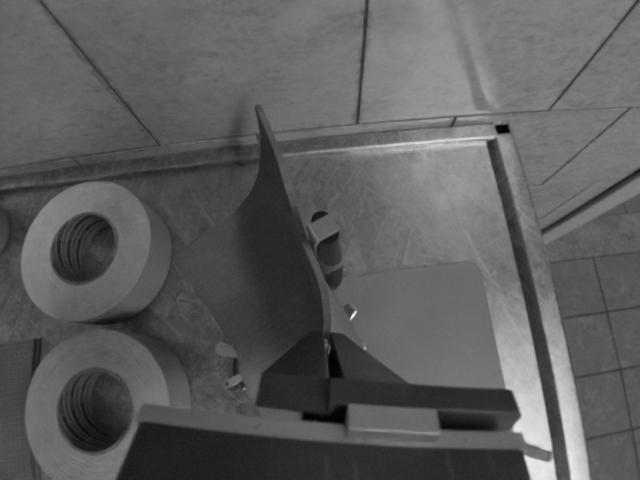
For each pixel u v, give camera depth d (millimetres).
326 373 104
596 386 1104
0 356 323
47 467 258
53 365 282
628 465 1023
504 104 345
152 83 279
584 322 1168
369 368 116
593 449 1047
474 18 244
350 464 81
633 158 479
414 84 310
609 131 404
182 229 361
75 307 297
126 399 314
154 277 324
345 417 92
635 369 1111
